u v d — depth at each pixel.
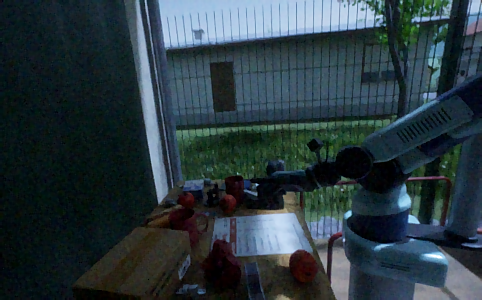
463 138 0.475
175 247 0.521
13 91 0.528
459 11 1.264
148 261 0.481
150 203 1.146
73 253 0.674
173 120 1.502
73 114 0.683
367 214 0.613
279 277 0.537
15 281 0.517
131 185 0.975
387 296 0.626
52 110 0.623
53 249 0.599
